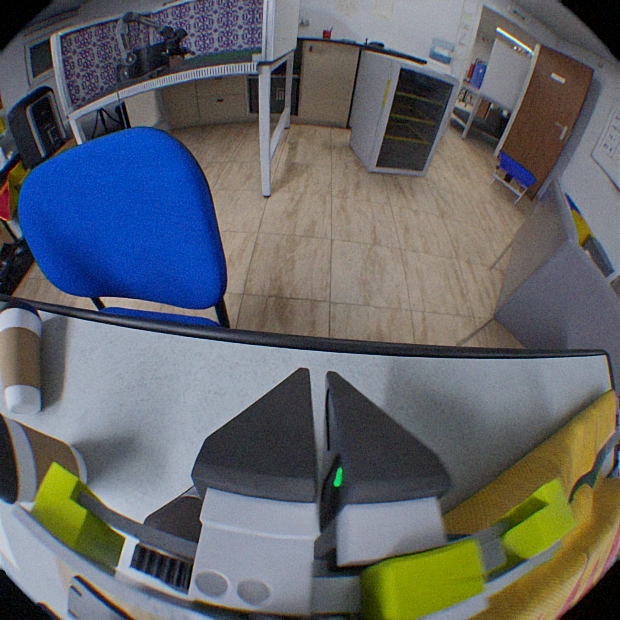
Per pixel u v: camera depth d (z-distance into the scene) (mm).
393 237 1315
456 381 197
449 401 189
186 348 197
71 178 214
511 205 1741
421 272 1214
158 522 68
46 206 231
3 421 61
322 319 1053
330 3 1095
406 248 1284
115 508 122
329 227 1310
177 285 359
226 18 945
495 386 195
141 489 137
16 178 813
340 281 1149
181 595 89
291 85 1561
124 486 134
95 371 177
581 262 397
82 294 394
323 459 77
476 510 106
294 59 1728
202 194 242
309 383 91
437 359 207
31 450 74
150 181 227
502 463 158
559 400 185
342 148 1787
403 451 57
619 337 337
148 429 162
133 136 189
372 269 1196
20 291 988
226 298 1070
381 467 51
